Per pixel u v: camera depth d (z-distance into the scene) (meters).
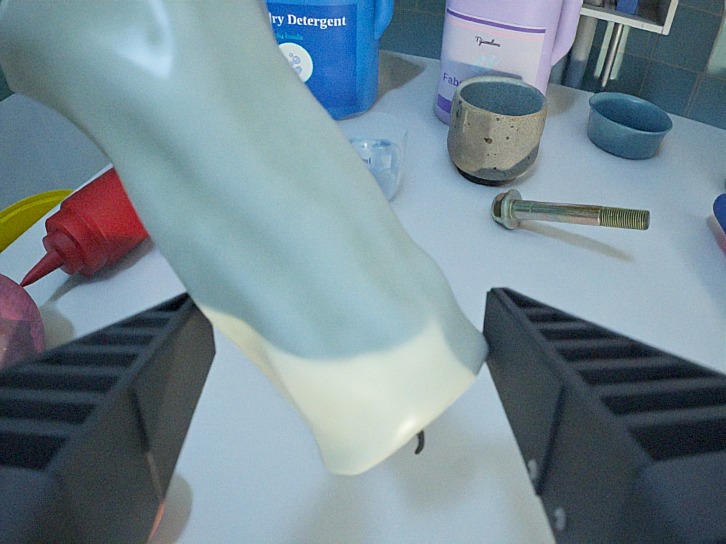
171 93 0.080
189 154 0.083
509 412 0.099
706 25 0.528
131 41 0.080
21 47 0.080
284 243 0.087
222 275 0.091
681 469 0.052
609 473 0.060
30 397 0.067
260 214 0.086
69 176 0.984
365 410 0.093
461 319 0.109
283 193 0.086
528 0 0.381
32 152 0.933
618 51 0.597
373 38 0.466
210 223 0.088
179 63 0.081
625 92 0.627
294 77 0.097
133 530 0.069
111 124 0.087
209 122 0.082
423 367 0.094
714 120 0.598
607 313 0.325
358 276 0.091
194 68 0.081
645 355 0.084
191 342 0.100
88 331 0.307
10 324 0.245
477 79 0.415
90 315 0.317
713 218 0.404
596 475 0.063
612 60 0.572
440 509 0.236
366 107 0.504
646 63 0.591
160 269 0.348
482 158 0.397
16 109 0.870
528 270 0.353
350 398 0.092
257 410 0.272
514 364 0.096
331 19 0.424
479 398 0.280
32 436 0.059
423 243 0.371
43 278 0.339
